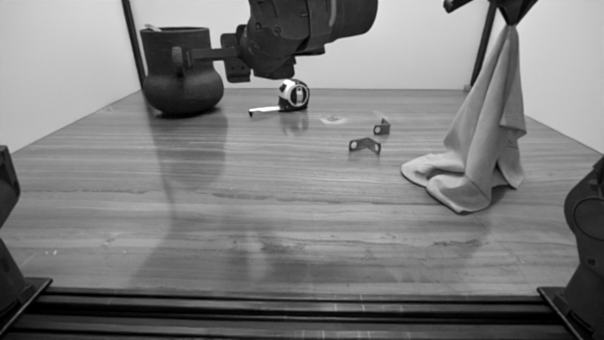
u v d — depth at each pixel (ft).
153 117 2.759
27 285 0.934
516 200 1.561
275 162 1.950
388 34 3.454
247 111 2.916
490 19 3.297
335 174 1.809
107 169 1.864
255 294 0.969
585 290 0.814
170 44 2.467
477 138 1.448
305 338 0.842
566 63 2.367
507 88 1.474
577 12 2.264
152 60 2.558
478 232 1.338
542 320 0.926
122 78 3.351
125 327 0.864
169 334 0.850
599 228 0.731
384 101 3.234
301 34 0.877
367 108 3.006
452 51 3.520
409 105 3.103
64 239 1.293
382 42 3.494
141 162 1.949
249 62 1.131
